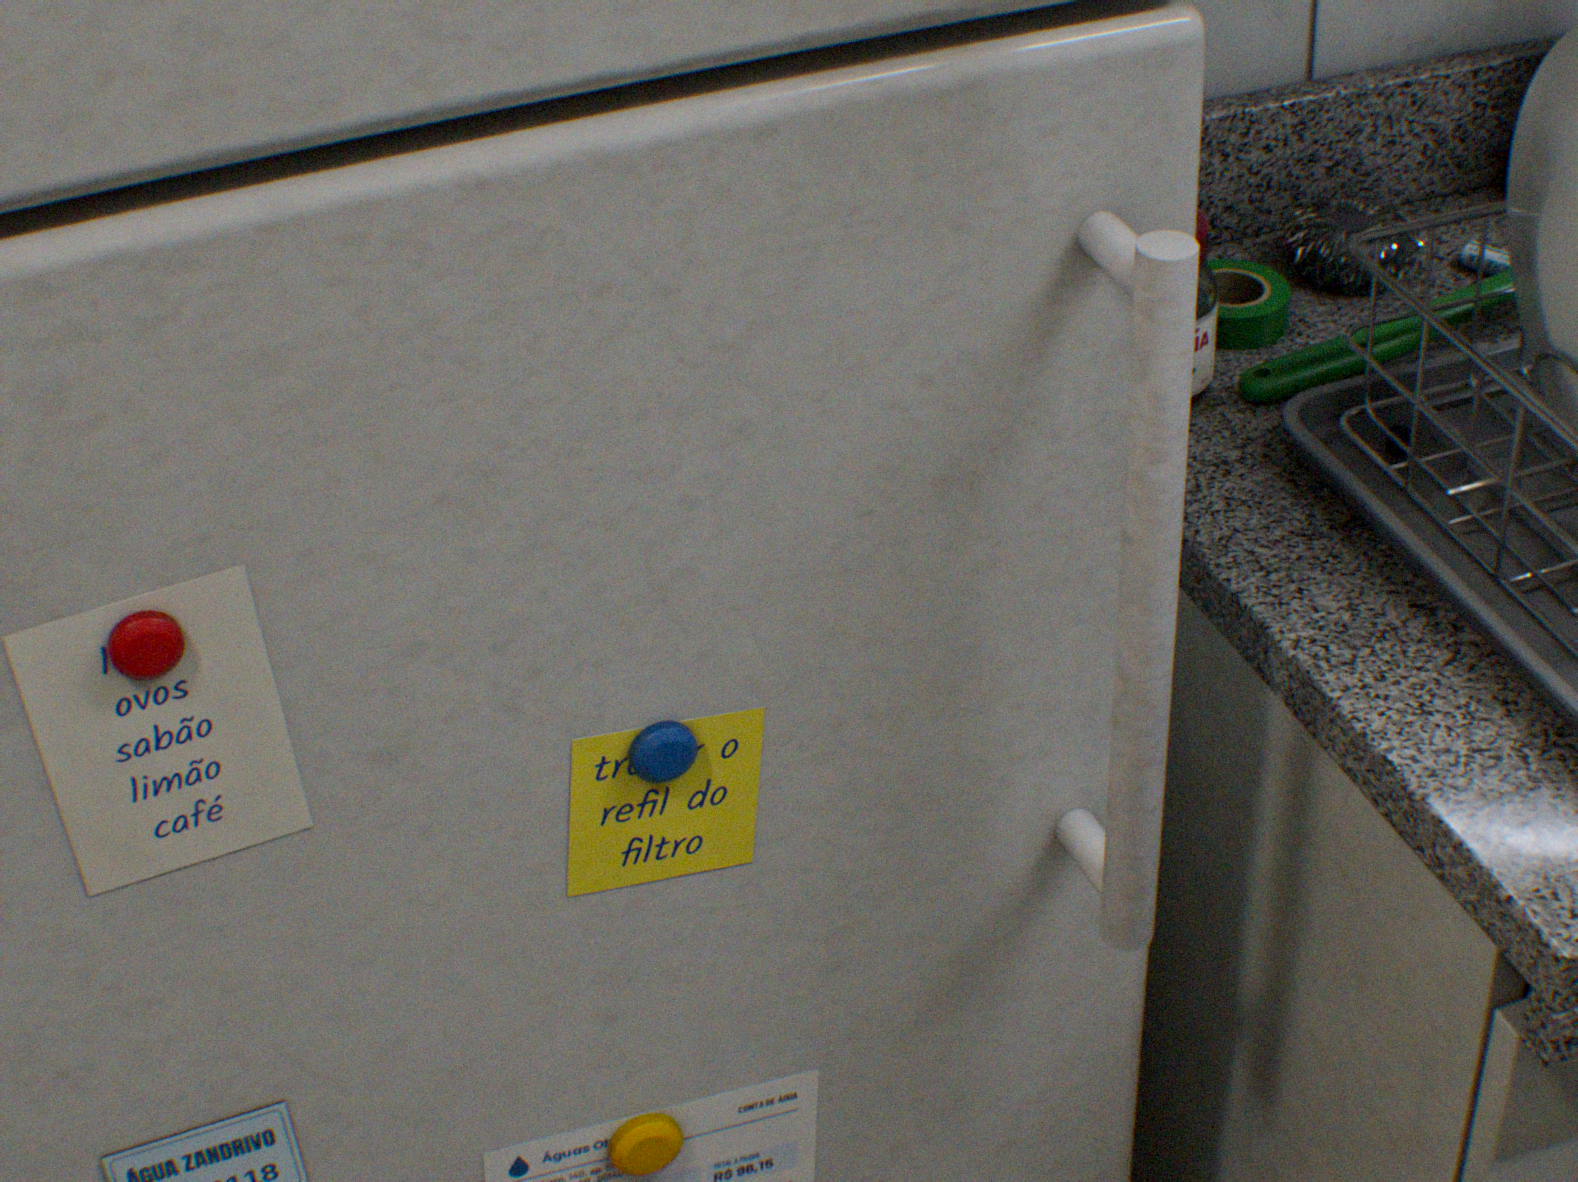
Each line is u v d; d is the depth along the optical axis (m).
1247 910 1.317
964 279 0.985
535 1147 1.144
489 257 0.910
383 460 0.937
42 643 0.925
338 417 0.921
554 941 1.085
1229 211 1.501
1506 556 1.258
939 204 0.964
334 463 0.930
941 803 1.121
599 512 0.982
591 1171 1.164
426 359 0.922
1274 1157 1.352
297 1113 1.085
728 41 0.898
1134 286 0.953
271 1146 1.088
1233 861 1.319
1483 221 1.297
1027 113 0.956
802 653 1.051
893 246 0.966
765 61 0.934
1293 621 1.228
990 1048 1.215
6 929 0.984
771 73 0.926
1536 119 1.209
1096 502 1.065
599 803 1.054
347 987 1.059
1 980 0.996
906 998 1.177
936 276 0.980
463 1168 1.136
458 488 0.954
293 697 0.976
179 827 0.987
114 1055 1.034
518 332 0.929
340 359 0.910
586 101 0.913
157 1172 1.073
